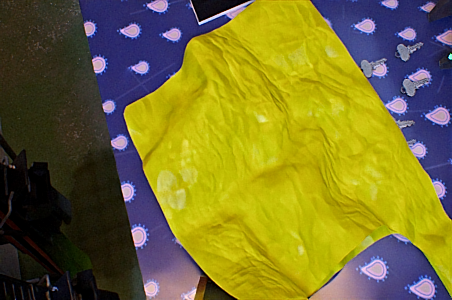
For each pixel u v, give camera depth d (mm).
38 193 975
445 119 724
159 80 745
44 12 1720
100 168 1551
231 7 775
